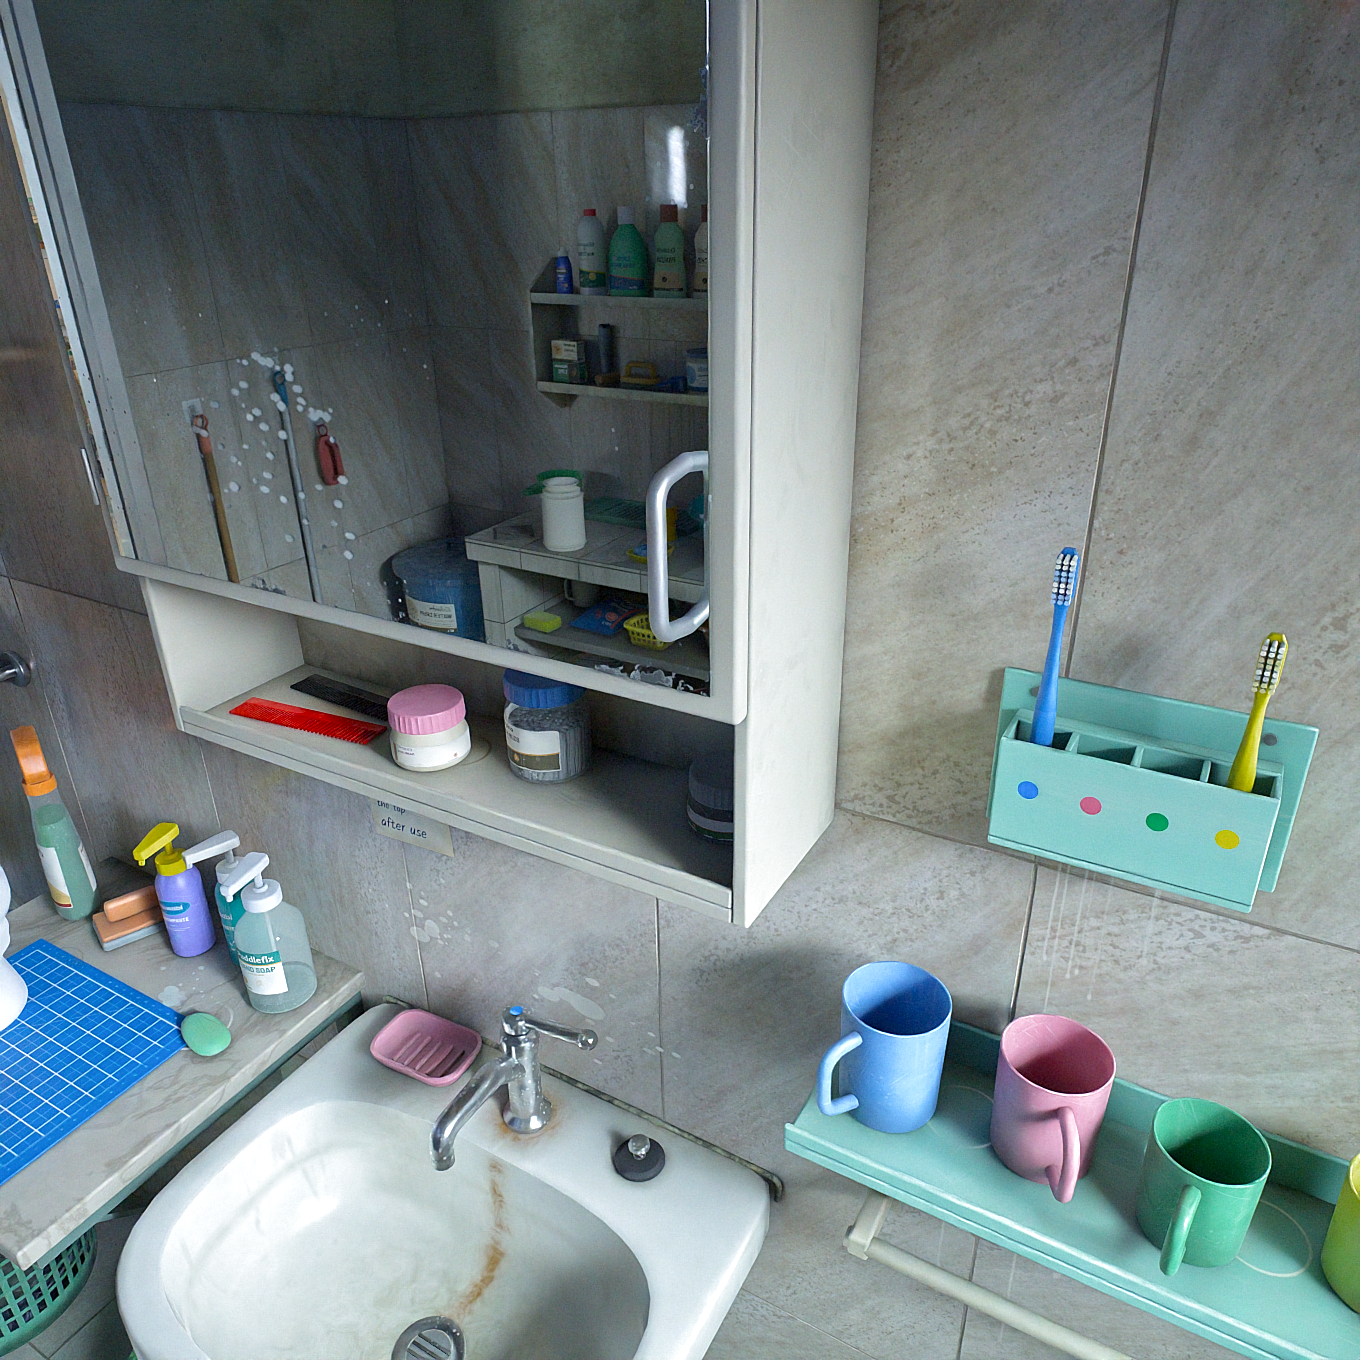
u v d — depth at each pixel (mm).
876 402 632
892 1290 939
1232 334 526
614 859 692
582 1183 951
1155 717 614
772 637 594
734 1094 945
